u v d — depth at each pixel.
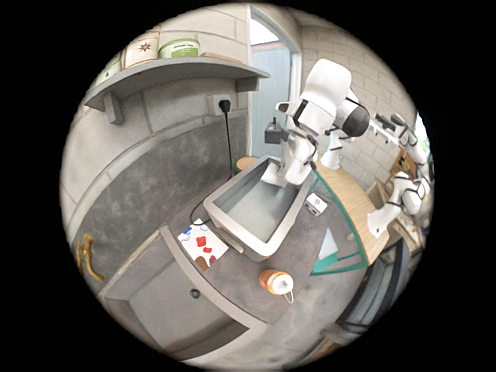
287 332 0.285
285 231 0.170
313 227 0.361
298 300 0.579
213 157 0.462
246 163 0.547
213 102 0.282
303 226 0.369
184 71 0.121
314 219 0.386
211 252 0.309
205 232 0.361
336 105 0.105
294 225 0.376
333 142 0.594
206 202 0.217
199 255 0.297
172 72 0.100
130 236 0.228
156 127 0.214
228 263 0.286
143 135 0.190
